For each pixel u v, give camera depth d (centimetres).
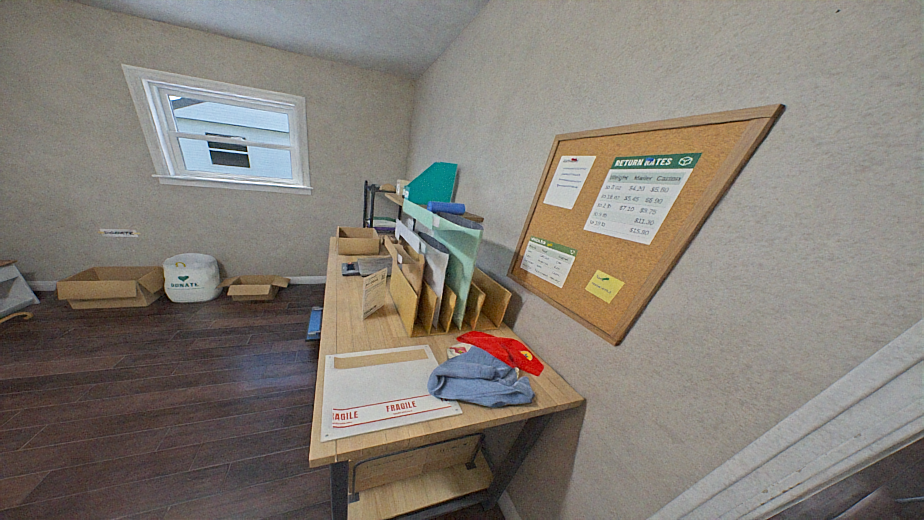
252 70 188.3
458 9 121.1
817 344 36.3
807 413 36.2
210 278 224.7
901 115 30.8
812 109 36.6
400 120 230.6
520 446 82.7
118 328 184.6
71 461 106.2
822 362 36.0
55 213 197.5
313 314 205.7
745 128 41.9
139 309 208.3
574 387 74.0
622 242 60.1
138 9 153.0
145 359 160.5
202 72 181.8
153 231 220.8
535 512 89.2
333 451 49.8
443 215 104.6
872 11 32.4
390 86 216.0
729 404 44.6
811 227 36.7
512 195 99.5
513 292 99.4
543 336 85.0
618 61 61.7
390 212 270.3
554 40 79.7
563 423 77.7
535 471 89.0
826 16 35.5
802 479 36.8
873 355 31.8
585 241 69.1
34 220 196.2
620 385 61.9
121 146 189.1
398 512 90.3
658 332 54.4
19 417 120.4
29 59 158.6
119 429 119.9
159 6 147.1
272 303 237.8
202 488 102.3
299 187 231.4
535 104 87.5
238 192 223.8
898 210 31.0
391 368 71.6
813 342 36.6
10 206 188.7
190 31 170.8
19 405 125.6
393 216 273.4
